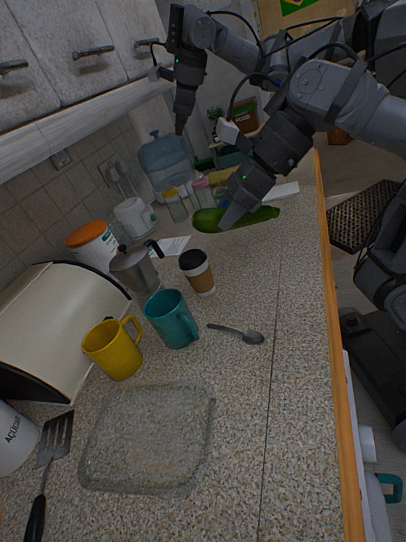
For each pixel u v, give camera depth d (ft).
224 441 1.373
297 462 1.209
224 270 2.433
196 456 1.364
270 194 3.187
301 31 17.296
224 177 3.861
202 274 2.091
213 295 2.231
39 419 1.870
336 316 1.736
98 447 1.574
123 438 1.564
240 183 1.683
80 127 1.999
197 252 2.124
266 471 1.223
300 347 1.623
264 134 1.586
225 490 1.220
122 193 3.780
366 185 8.417
